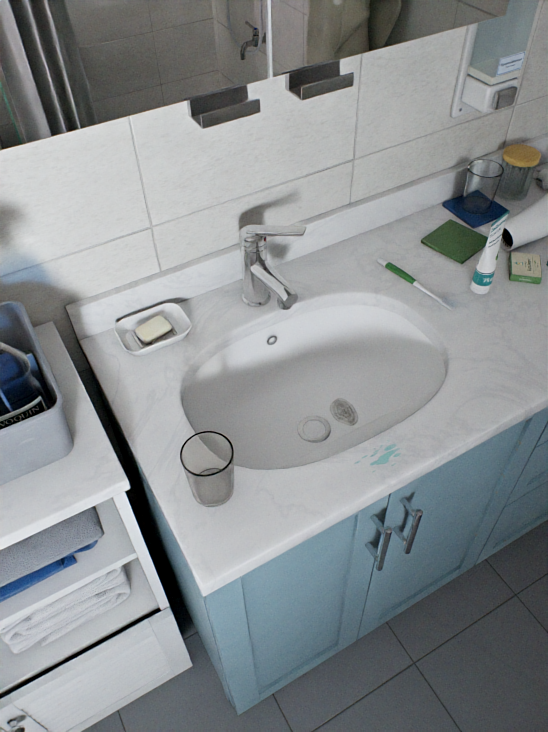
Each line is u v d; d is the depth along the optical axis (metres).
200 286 1.126
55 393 0.784
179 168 0.966
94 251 0.986
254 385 1.180
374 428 0.963
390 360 1.197
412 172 1.241
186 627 1.565
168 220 1.020
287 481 0.868
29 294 0.977
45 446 0.804
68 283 1.000
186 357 1.034
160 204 0.991
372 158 1.160
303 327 1.169
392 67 1.047
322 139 1.071
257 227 1.016
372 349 1.212
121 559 1.028
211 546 0.805
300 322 1.158
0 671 1.129
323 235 1.202
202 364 1.061
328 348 1.219
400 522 1.049
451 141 1.240
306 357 1.214
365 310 1.167
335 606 1.203
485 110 1.118
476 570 1.646
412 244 1.226
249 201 1.079
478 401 0.956
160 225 1.018
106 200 0.938
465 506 1.207
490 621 1.556
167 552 1.267
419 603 1.591
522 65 1.200
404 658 1.502
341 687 1.462
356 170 1.159
